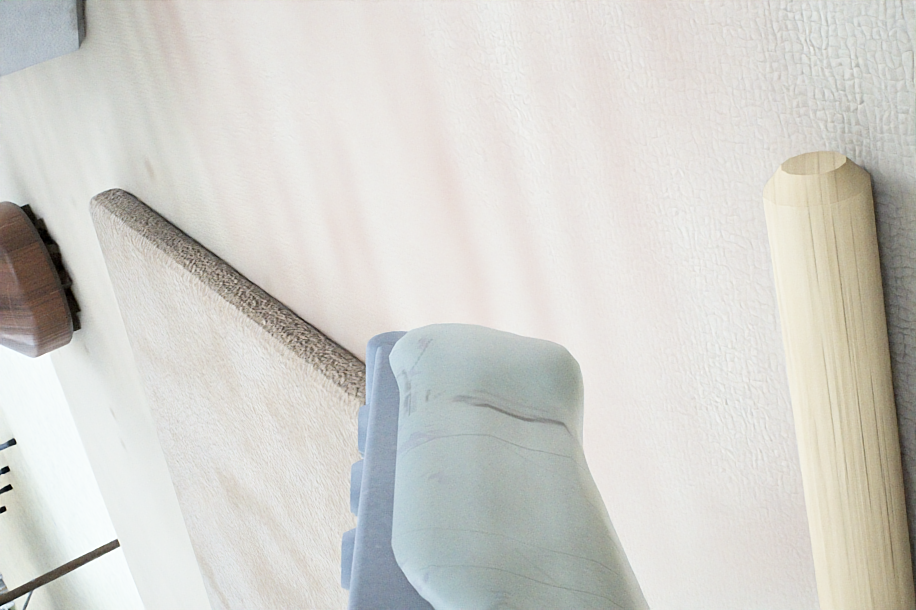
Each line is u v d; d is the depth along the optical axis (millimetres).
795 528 152
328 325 240
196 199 271
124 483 432
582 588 61
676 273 152
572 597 60
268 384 250
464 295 194
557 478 72
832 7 119
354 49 192
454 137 179
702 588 174
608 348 169
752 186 136
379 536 65
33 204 387
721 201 141
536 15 155
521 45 159
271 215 242
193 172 266
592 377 175
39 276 376
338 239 222
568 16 150
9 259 373
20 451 6208
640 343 163
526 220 173
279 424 254
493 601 58
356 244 217
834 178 118
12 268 373
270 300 253
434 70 177
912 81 115
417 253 201
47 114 338
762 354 145
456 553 62
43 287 376
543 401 83
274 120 226
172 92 259
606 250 162
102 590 5849
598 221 161
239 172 246
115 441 419
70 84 312
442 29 172
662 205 149
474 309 193
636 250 156
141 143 287
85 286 374
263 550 295
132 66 271
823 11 120
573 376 88
